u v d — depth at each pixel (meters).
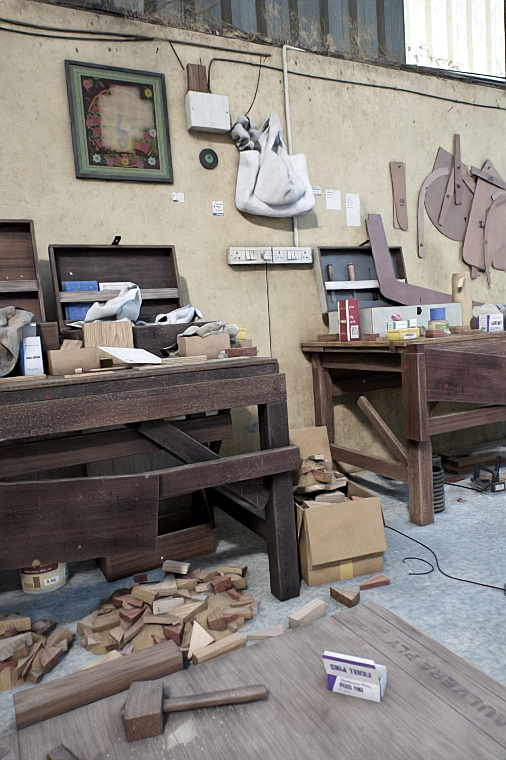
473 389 2.406
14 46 2.364
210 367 1.668
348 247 3.131
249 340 2.174
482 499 2.703
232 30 2.869
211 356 1.966
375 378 3.246
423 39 3.507
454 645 1.533
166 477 1.585
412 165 3.398
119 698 1.357
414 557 2.109
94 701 1.357
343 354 2.833
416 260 3.456
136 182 2.634
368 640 1.526
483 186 3.651
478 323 2.659
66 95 2.470
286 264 3.033
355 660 1.264
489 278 3.693
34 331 1.698
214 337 1.966
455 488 2.902
